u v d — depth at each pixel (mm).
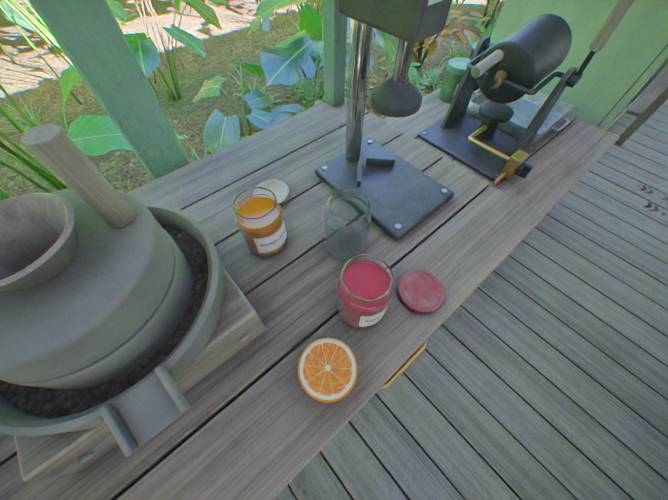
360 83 466
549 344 1254
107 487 320
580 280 1424
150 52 1964
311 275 471
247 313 356
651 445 1044
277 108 2061
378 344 408
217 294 333
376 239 512
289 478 324
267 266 481
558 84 692
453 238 514
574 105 1024
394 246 504
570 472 1000
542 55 665
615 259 1494
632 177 1844
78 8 405
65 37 414
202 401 368
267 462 332
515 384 1158
